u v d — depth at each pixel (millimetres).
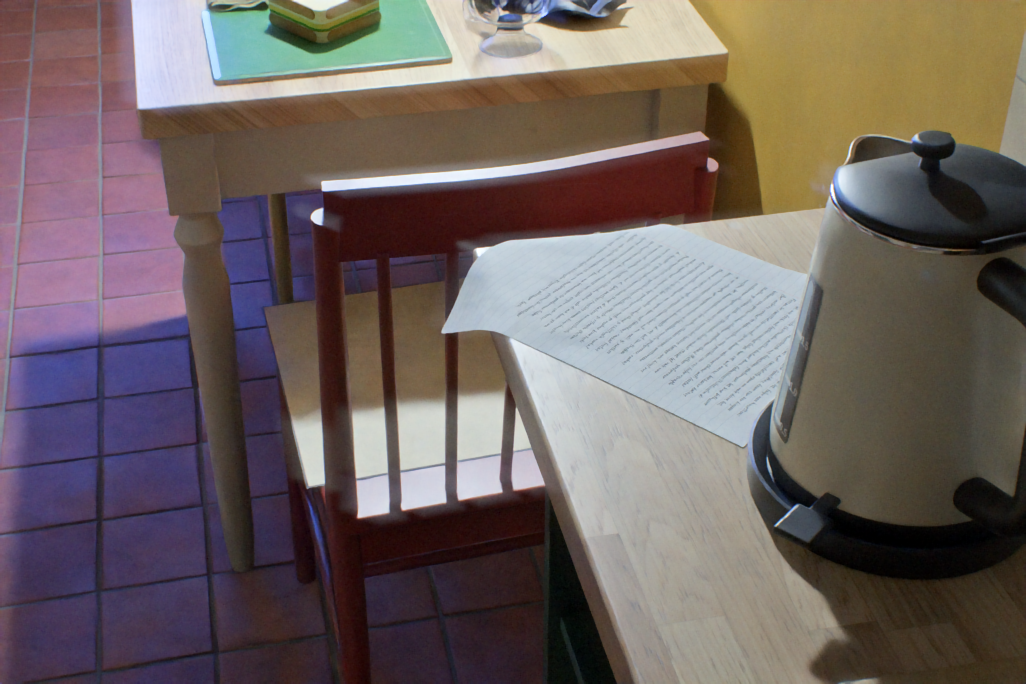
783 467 977
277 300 2870
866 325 887
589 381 1110
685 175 1495
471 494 1710
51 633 2179
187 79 1872
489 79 1877
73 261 2983
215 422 2107
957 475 917
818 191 1739
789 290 1205
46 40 3821
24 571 2283
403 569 1987
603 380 1111
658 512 993
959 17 1379
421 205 1429
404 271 2947
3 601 2234
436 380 1883
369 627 2182
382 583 2252
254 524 2359
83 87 3605
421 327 1977
